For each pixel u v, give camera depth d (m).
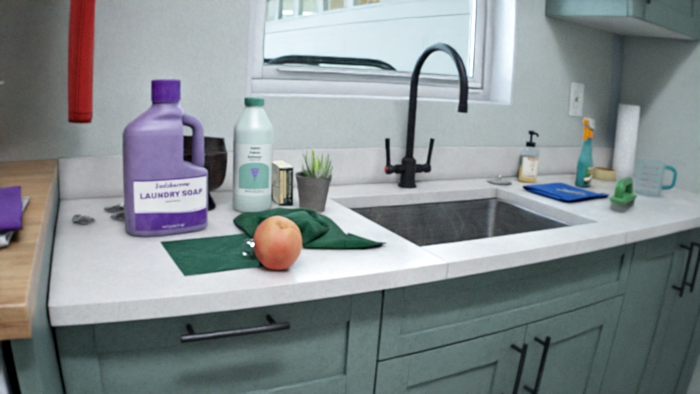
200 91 1.329
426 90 1.734
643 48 1.887
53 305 0.678
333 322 0.917
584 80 1.903
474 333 1.071
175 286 0.784
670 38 1.757
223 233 1.050
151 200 0.981
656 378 1.537
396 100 1.572
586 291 1.216
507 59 1.751
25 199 0.793
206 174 1.046
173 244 0.965
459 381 1.097
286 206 1.277
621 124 1.889
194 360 0.831
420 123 1.623
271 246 0.845
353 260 0.941
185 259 0.895
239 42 1.344
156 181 0.978
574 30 1.832
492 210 1.614
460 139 1.700
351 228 1.129
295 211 1.159
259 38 1.482
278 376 0.904
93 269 0.818
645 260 1.331
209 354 0.840
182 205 1.015
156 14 1.239
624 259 1.264
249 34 1.350
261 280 0.831
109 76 1.224
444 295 1.021
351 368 0.956
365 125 1.546
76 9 0.749
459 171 1.704
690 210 1.435
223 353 0.851
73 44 0.760
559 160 1.899
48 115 1.178
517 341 1.138
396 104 1.574
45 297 0.683
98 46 1.196
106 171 1.254
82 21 0.749
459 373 1.091
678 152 1.784
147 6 1.225
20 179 0.974
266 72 1.513
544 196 1.523
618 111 1.908
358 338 0.947
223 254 0.932
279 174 1.262
